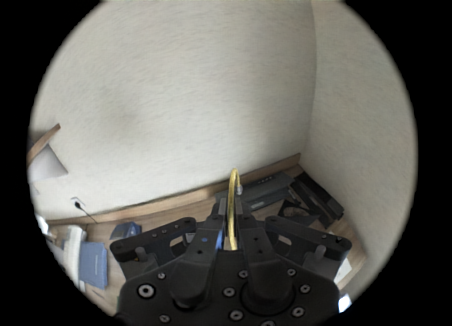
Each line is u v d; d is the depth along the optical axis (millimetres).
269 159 568
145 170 407
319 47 273
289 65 321
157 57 224
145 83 253
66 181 283
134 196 463
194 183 517
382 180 188
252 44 262
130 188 432
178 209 528
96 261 251
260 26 227
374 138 209
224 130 410
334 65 260
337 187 416
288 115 447
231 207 117
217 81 310
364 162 265
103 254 306
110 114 259
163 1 126
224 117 383
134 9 112
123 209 462
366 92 189
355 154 302
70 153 246
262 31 238
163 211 524
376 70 116
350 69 208
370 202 236
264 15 203
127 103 264
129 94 253
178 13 164
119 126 289
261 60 297
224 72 299
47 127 142
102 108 238
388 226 126
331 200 345
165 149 386
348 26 109
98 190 380
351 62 189
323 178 501
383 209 169
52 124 154
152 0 113
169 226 69
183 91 300
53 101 124
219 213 91
